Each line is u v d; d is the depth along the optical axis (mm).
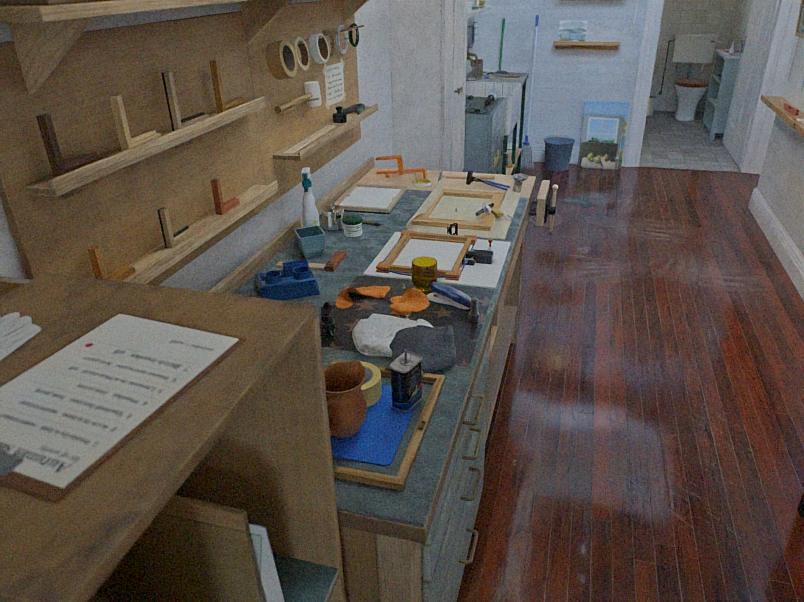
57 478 595
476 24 5169
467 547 1895
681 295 3653
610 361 3060
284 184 2208
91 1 1076
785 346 3152
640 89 5647
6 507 568
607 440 2554
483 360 1769
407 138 3435
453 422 1341
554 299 3636
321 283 1943
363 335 1619
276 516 1117
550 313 3491
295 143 2221
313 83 2250
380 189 2719
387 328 1627
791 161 4111
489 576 1996
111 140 1376
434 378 1458
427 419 1324
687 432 2589
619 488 2320
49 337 832
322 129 2389
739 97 6176
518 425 2647
